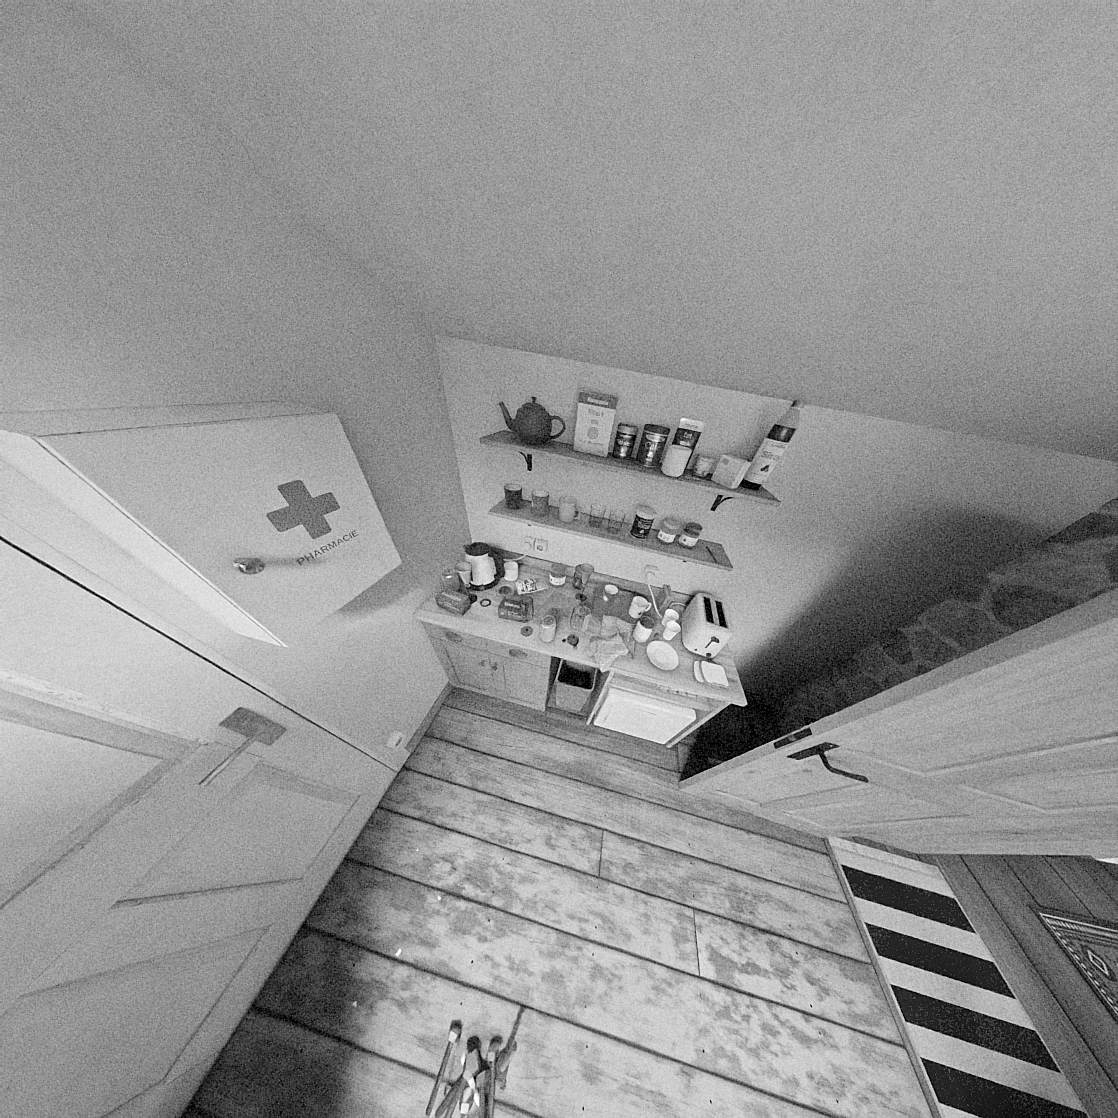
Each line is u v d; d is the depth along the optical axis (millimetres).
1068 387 514
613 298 545
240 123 373
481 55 263
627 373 834
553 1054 820
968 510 884
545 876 1104
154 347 388
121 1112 566
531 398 847
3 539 326
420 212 448
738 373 713
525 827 1211
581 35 239
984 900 1251
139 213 354
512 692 1486
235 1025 775
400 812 1190
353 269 607
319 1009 821
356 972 877
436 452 1017
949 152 259
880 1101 839
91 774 426
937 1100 852
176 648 481
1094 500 800
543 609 1224
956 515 900
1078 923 1232
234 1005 757
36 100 285
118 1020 528
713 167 309
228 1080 727
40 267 306
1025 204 283
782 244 374
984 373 525
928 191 289
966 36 202
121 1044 541
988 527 904
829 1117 809
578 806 1298
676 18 221
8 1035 410
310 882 922
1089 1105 887
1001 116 233
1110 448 679
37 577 346
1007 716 525
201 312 420
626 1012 893
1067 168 253
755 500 822
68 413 329
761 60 232
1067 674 432
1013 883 1317
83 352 340
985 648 470
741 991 961
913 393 635
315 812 875
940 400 638
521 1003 880
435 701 1487
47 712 380
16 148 282
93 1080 514
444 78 285
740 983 971
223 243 425
